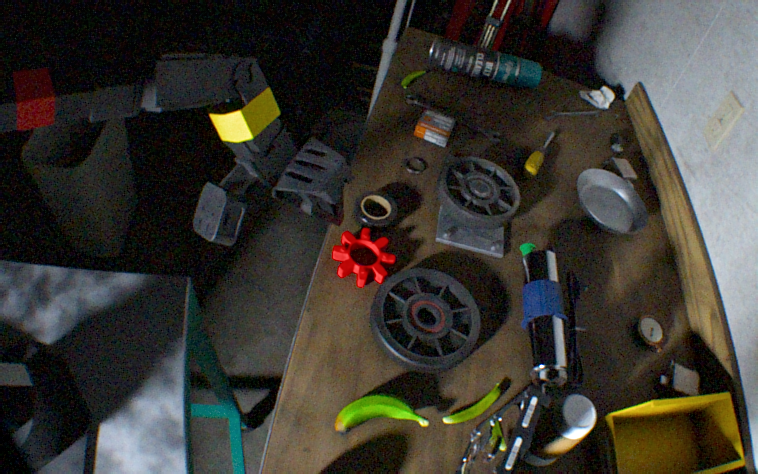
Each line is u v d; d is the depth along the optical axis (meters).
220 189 0.362
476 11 1.939
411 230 0.638
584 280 0.672
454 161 0.702
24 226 1.151
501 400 0.502
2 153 1.273
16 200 1.192
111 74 0.241
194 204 1.546
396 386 0.478
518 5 2.079
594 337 0.604
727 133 0.725
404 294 0.548
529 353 0.527
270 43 1.527
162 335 0.464
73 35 1.931
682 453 0.496
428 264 0.608
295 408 0.422
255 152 0.378
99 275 0.474
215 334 1.257
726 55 0.763
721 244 0.679
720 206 0.707
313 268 1.550
